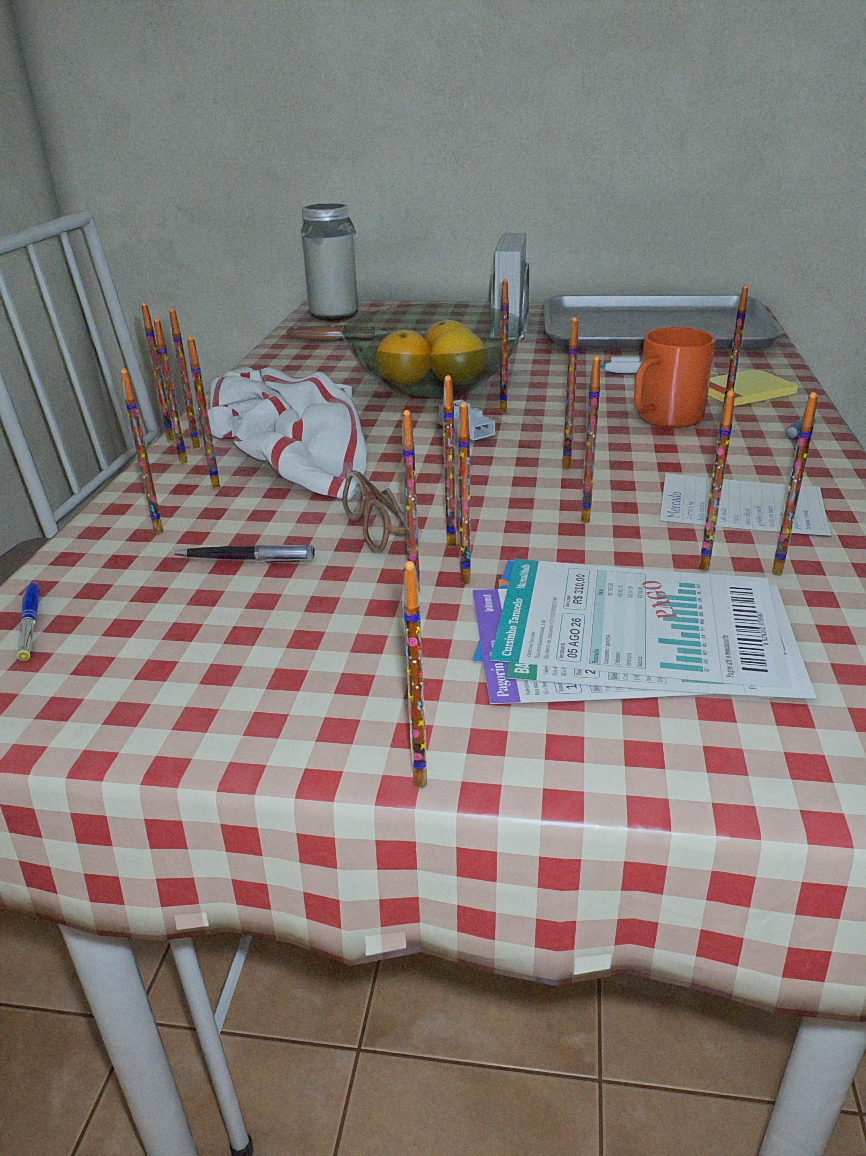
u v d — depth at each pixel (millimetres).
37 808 571
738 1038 1192
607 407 1089
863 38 1298
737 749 565
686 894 528
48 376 1591
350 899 564
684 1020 1215
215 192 1543
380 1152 1081
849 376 1552
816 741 569
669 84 1362
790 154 1388
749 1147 1075
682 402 1007
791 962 532
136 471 961
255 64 1430
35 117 1513
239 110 1469
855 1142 1077
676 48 1337
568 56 1362
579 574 745
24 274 1506
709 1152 1071
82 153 1541
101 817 566
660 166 1423
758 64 1333
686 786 538
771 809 520
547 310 1399
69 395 1661
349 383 1191
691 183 1429
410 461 670
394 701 615
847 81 1328
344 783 548
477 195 1485
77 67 1470
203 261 1609
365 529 814
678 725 586
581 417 1063
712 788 536
